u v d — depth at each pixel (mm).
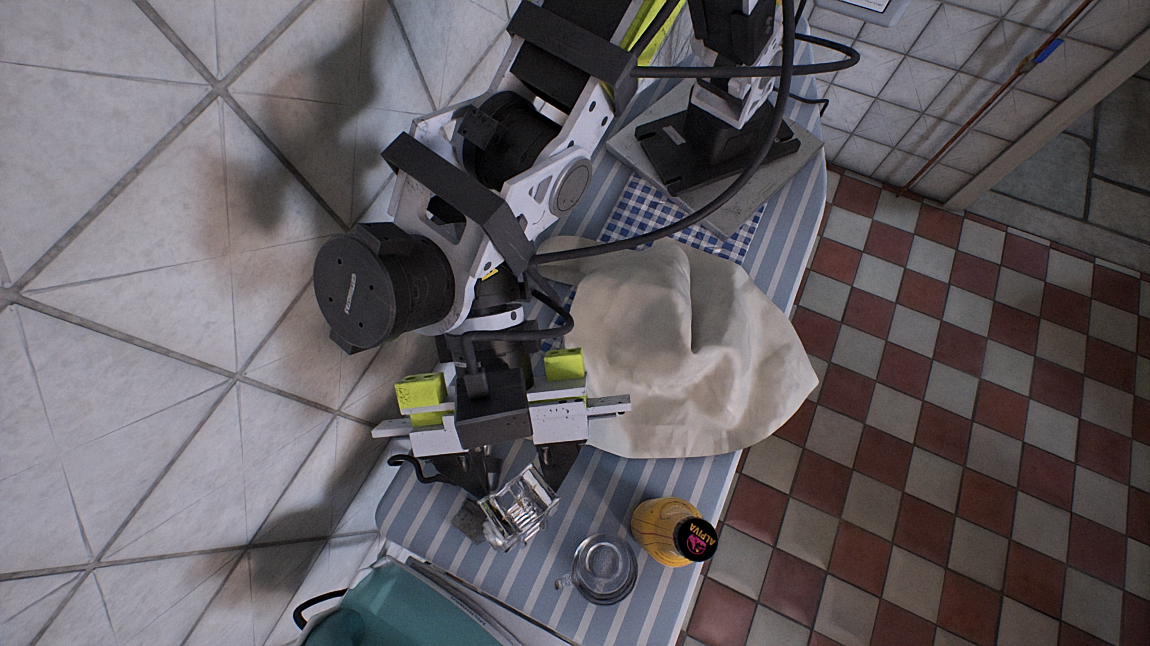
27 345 236
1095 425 1413
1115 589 1254
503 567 487
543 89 271
